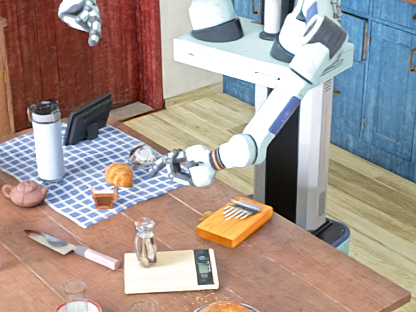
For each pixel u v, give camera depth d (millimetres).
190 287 2241
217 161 2436
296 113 3215
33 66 4654
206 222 2487
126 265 2322
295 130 3246
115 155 2912
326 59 2382
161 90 5027
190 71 5112
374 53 4235
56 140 2685
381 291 2238
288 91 2367
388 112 4276
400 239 3848
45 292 2253
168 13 4871
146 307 2193
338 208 4085
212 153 2449
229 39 3012
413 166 4247
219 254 2395
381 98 4290
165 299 2221
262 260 2367
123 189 2712
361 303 2196
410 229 3918
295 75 2361
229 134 4780
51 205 2632
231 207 2556
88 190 2710
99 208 2605
